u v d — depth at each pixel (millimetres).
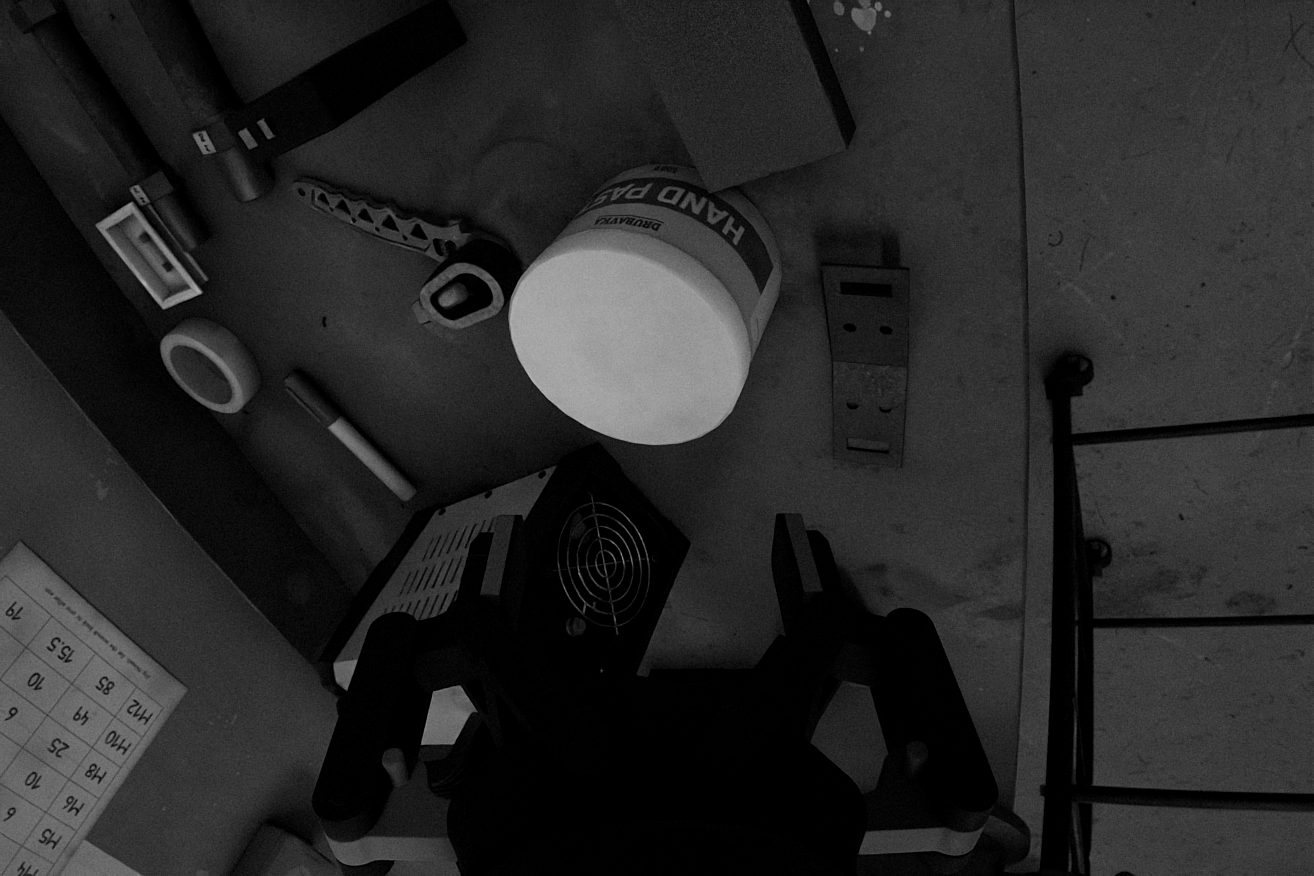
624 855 119
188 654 700
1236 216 1084
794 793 157
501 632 193
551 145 398
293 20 390
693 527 575
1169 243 1150
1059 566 1041
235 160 438
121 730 637
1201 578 1581
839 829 151
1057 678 926
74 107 481
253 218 501
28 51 458
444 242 452
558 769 158
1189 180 1076
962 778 157
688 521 572
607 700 177
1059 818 804
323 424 610
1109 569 1653
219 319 589
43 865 567
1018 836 718
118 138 460
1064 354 1346
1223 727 1888
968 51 304
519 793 157
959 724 170
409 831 155
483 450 592
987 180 339
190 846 693
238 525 713
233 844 736
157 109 461
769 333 436
